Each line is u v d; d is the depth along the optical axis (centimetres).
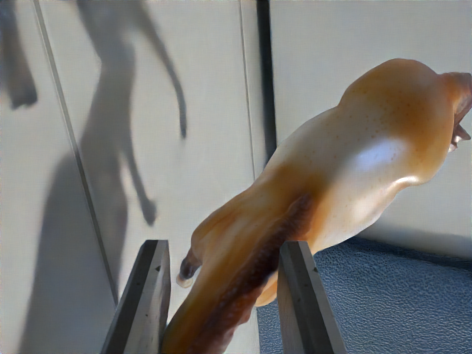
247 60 36.8
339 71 34.6
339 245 39.8
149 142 25.8
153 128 26.0
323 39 34.2
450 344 37.4
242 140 37.6
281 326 12.3
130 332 9.0
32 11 17.8
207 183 32.8
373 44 32.4
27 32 17.7
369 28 32.1
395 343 40.4
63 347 21.3
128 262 25.2
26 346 19.3
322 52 34.7
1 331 18.1
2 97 17.0
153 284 10.6
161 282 11.6
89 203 21.9
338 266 40.1
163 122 26.8
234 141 36.2
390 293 38.2
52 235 19.9
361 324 41.6
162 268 11.7
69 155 20.4
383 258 37.8
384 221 38.0
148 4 24.4
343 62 34.2
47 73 18.8
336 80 35.0
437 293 36.0
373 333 41.3
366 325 41.3
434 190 34.6
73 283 21.4
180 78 28.0
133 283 10.6
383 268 37.9
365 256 38.7
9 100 17.3
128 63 23.4
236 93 35.6
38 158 18.8
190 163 30.2
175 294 30.3
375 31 32.0
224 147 34.7
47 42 18.6
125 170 24.1
